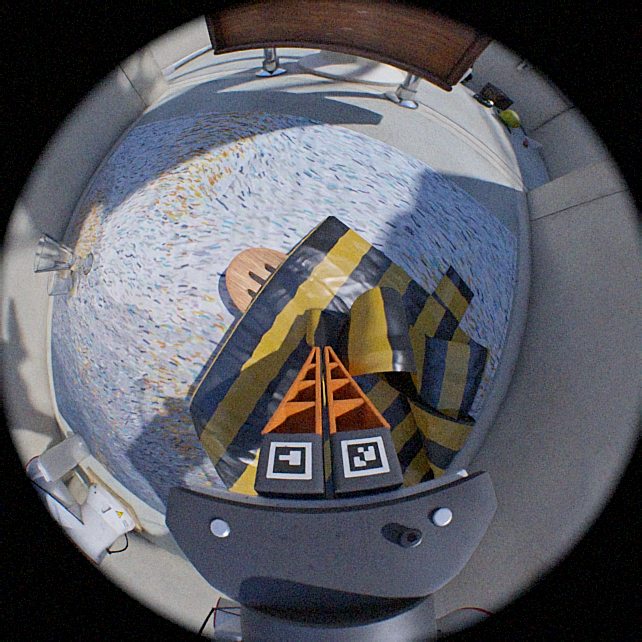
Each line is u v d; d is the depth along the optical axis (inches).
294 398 3.61
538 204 7.37
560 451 3.29
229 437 5.74
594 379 2.79
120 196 5.77
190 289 6.71
